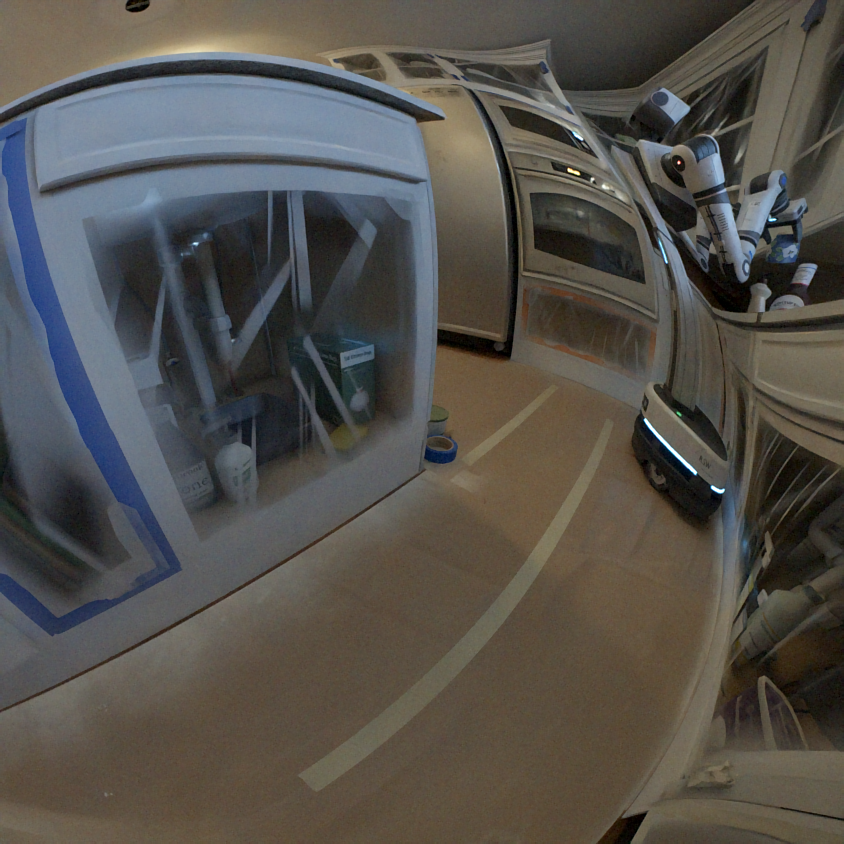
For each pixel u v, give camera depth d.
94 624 0.490
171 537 0.496
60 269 0.250
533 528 0.615
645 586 0.399
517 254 1.108
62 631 0.457
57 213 0.214
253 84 0.182
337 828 0.284
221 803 0.334
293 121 0.243
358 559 0.655
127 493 0.418
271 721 0.432
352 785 0.333
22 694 0.469
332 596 0.597
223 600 0.629
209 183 0.272
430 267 0.508
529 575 0.528
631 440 0.764
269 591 0.631
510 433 0.914
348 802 0.314
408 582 0.588
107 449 0.375
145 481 0.425
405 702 0.415
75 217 0.227
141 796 0.342
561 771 0.233
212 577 0.596
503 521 0.651
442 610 0.526
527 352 1.340
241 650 0.538
